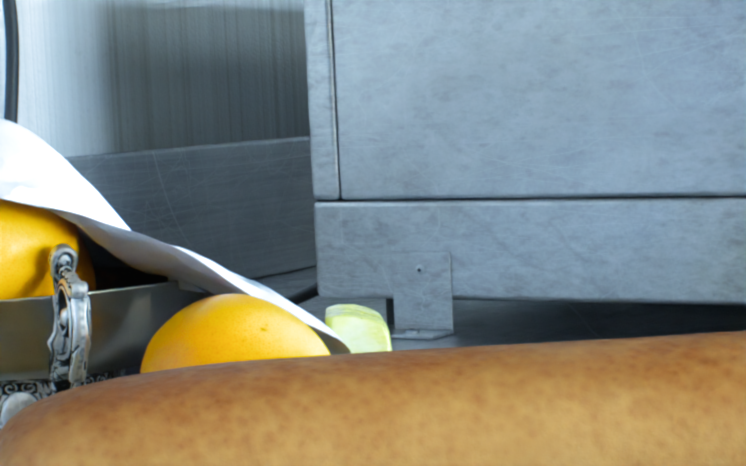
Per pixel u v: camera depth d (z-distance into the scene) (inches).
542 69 37.18
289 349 24.00
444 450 20.23
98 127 47.88
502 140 37.80
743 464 20.47
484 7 37.72
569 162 37.07
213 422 20.23
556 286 37.48
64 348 25.77
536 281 37.70
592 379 20.64
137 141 49.31
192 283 26.56
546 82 37.16
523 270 37.83
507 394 20.51
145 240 25.35
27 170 26.05
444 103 38.40
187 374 20.88
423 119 38.70
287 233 53.41
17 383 26.87
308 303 45.57
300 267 54.04
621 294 36.76
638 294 36.58
